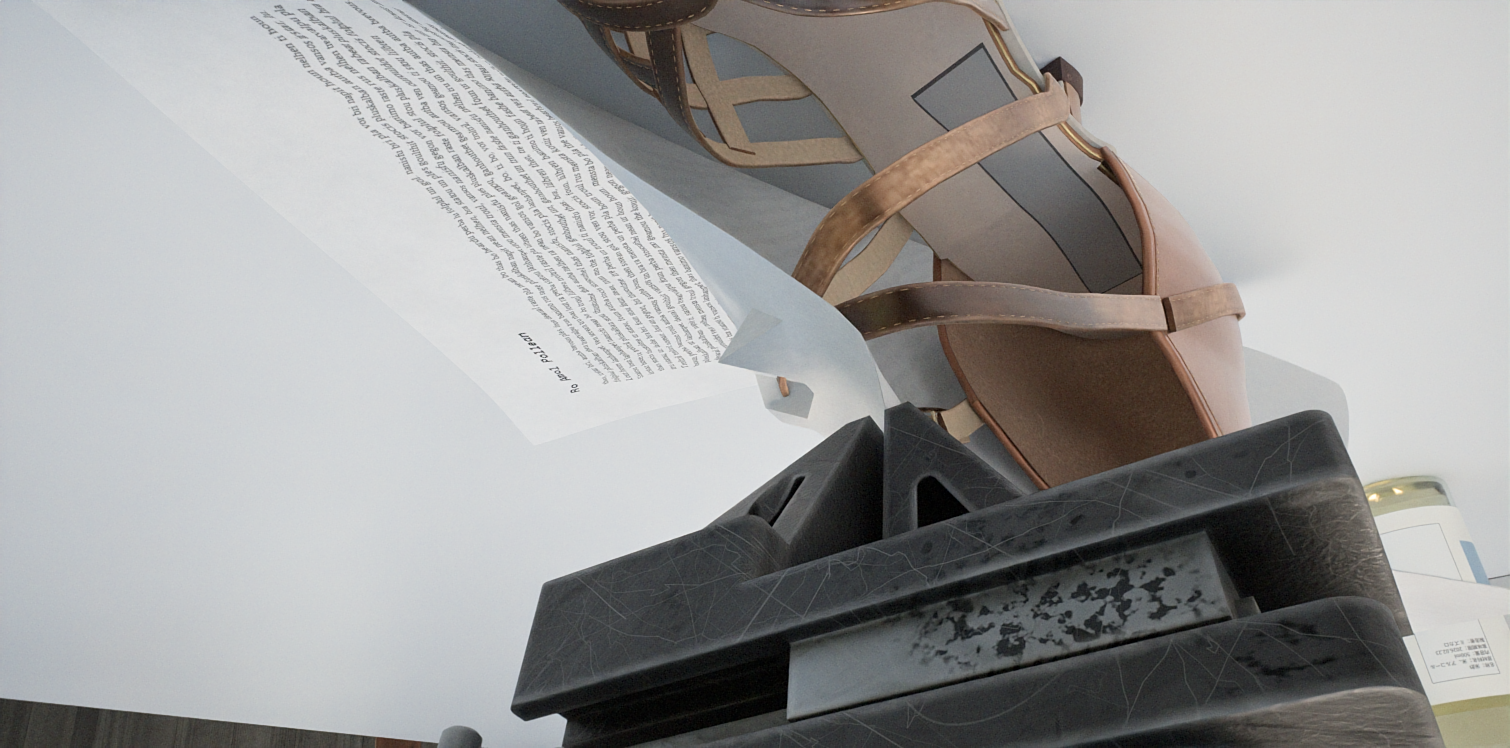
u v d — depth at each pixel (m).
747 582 0.107
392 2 0.210
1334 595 0.090
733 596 0.106
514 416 0.431
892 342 0.262
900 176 0.174
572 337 0.387
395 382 0.408
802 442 0.499
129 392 0.395
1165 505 0.086
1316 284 0.407
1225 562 0.088
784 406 0.188
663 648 0.107
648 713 0.116
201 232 0.312
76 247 0.313
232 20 0.236
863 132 0.247
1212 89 0.297
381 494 0.508
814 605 0.100
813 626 0.099
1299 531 0.084
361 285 0.345
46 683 0.772
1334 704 0.071
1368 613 0.072
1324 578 0.089
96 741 2.246
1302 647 0.072
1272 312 0.424
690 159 0.260
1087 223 0.245
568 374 0.411
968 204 0.246
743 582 0.107
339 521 0.535
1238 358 0.245
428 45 0.240
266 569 0.591
